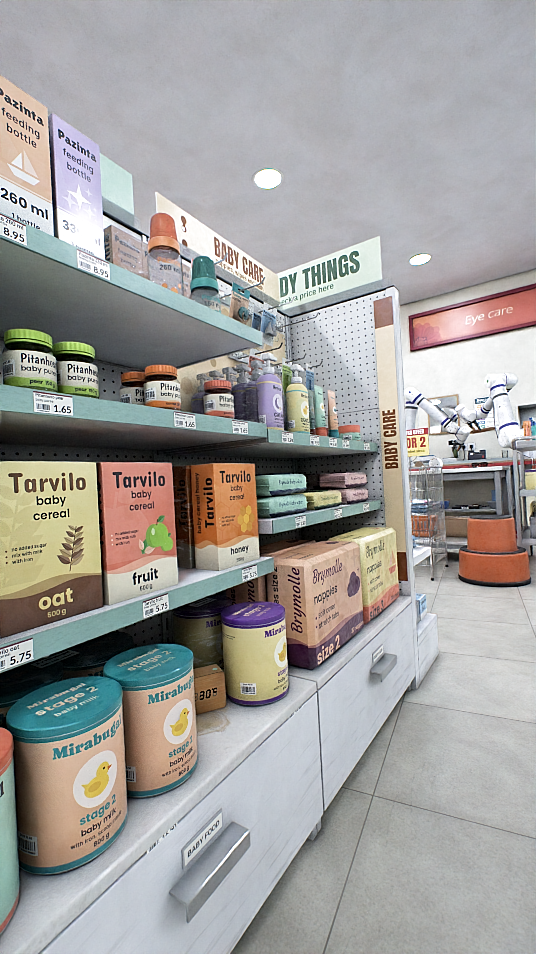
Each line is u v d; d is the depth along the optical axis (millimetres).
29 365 537
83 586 582
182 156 2956
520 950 656
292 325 1703
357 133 2839
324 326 1626
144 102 2527
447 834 873
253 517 913
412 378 5695
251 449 1112
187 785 595
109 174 1040
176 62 2300
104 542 613
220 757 653
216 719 757
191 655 645
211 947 594
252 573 864
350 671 1020
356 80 2459
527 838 853
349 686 1012
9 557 506
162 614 1090
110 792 501
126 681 574
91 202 621
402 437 1470
